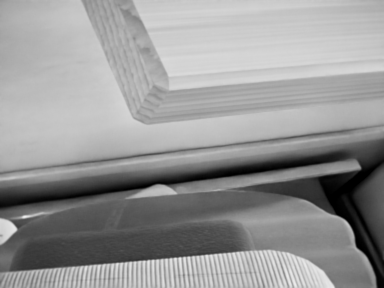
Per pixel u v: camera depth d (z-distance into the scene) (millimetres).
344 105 646
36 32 446
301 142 677
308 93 181
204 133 625
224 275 90
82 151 598
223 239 113
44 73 487
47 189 636
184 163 652
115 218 263
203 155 648
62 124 552
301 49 175
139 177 662
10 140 553
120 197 649
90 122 560
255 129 643
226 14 175
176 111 173
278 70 171
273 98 179
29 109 522
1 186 602
